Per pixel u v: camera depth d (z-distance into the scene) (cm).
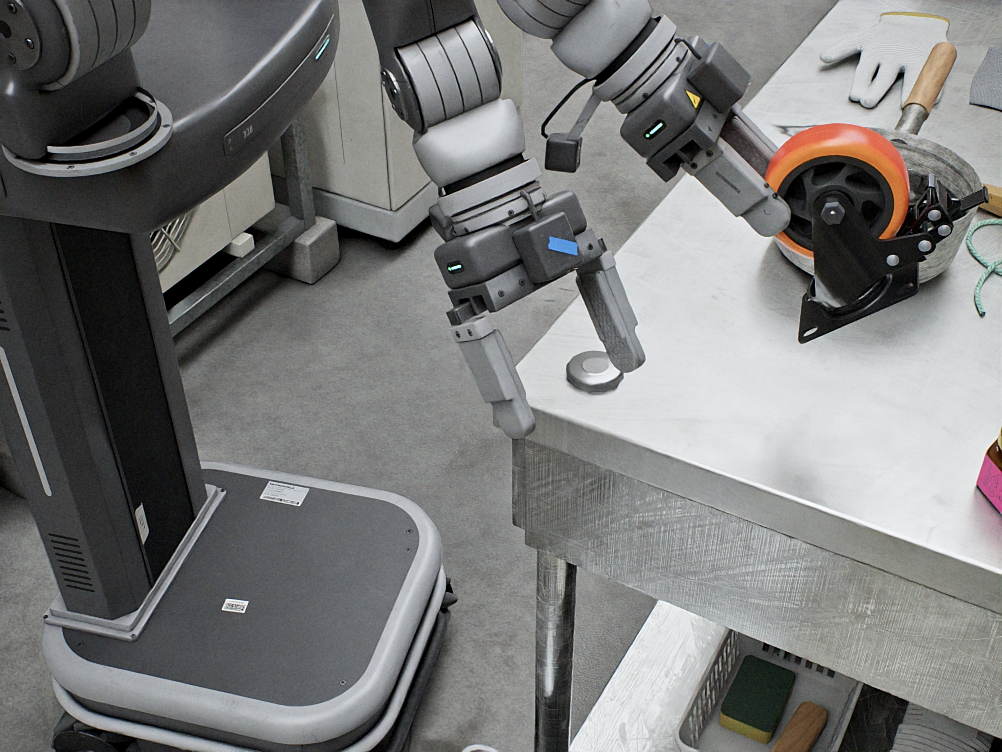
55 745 161.4
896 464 94.9
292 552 163.2
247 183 235.1
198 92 102.7
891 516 90.7
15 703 175.5
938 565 88.8
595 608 187.5
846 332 107.7
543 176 285.3
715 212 122.7
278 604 156.5
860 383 102.4
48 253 123.0
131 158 94.2
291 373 231.4
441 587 168.6
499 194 78.8
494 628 184.8
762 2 359.3
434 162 79.4
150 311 144.8
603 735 150.5
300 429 219.3
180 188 100.4
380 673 148.7
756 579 99.4
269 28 112.3
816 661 101.3
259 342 238.7
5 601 189.8
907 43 145.4
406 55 77.2
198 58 107.7
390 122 239.4
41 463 136.6
